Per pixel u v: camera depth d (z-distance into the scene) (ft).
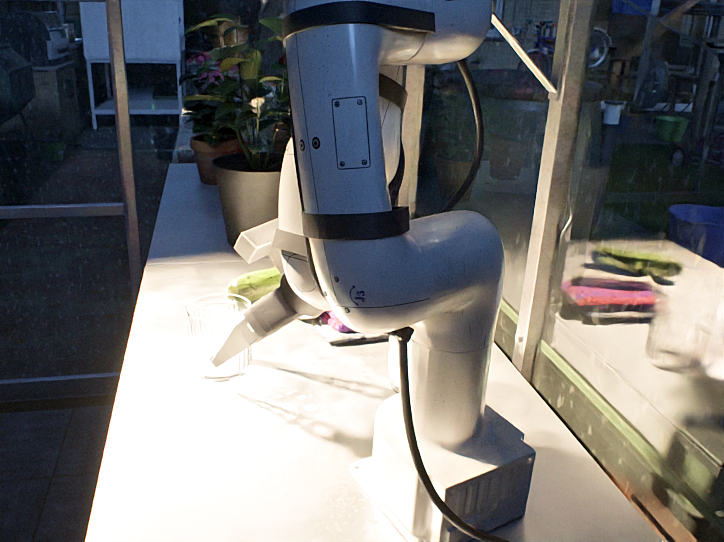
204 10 52.434
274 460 2.187
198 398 2.516
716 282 11.340
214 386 2.601
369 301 1.483
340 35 1.345
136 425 2.333
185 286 3.521
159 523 1.890
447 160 5.153
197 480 2.075
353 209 1.421
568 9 2.367
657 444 3.208
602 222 13.801
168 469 2.118
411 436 1.618
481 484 1.803
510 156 4.875
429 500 1.803
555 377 4.174
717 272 11.934
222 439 2.282
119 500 1.970
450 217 1.704
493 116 4.846
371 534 1.889
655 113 34.578
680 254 12.068
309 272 1.904
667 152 22.647
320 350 2.918
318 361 2.825
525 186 4.911
